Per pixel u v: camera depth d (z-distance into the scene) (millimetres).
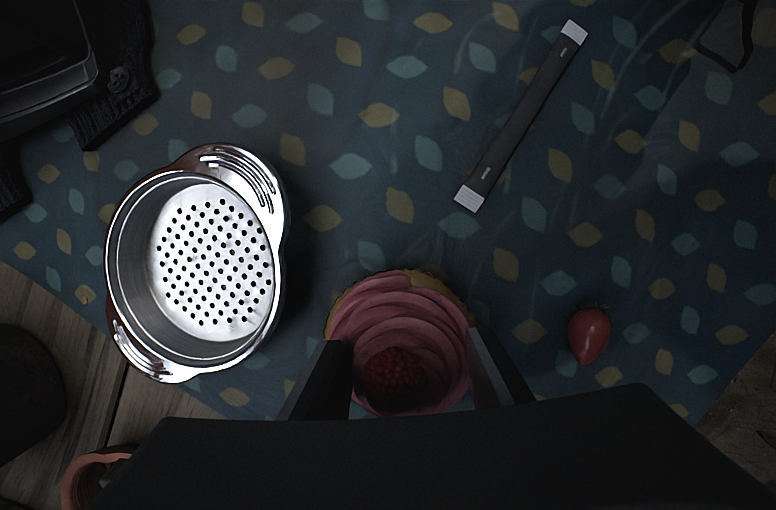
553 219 163
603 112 154
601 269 164
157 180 147
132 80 159
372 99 163
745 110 148
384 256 172
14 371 172
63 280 189
